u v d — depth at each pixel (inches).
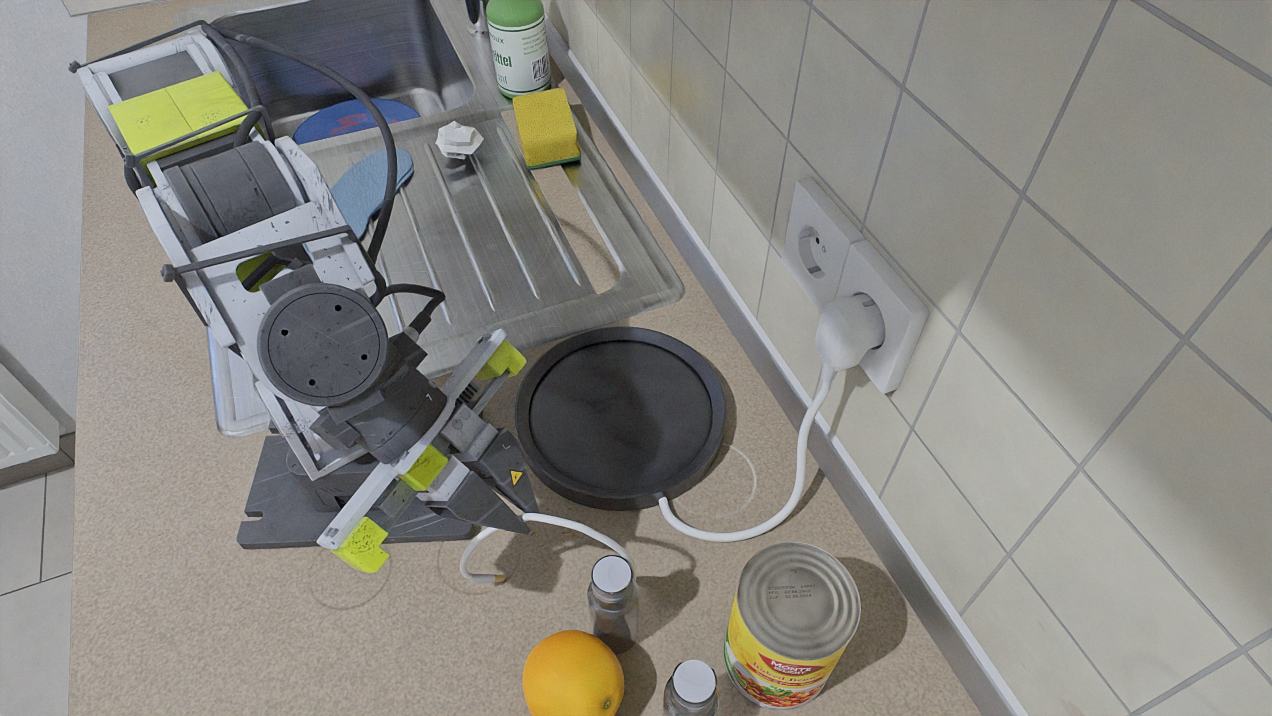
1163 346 13.37
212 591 23.83
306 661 22.53
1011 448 17.81
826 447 26.09
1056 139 14.13
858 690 21.98
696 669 18.50
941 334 18.93
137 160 16.88
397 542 24.61
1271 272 11.35
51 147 49.69
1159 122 12.24
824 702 21.79
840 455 25.49
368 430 17.63
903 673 22.26
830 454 25.95
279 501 25.13
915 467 21.81
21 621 59.94
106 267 32.49
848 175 20.56
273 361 14.13
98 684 22.15
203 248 15.10
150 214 14.99
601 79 37.15
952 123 16.44
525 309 31.17
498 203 35.14
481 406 19.78
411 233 33.94
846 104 19.70
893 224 19.39
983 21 14.86
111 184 35.81
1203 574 14.01
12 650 58.58
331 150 37.29
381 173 36.17
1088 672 17.68
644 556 24.49
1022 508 18.09
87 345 29.88
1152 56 12.03
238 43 46.23
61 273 55.93
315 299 14.37
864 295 20.72
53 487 67.14
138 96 18.94
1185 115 11.83
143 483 26.16
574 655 20.01
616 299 31.14
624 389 27.72
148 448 27.01
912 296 19.39
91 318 30.73
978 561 20.36
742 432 27.33
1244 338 12.02
